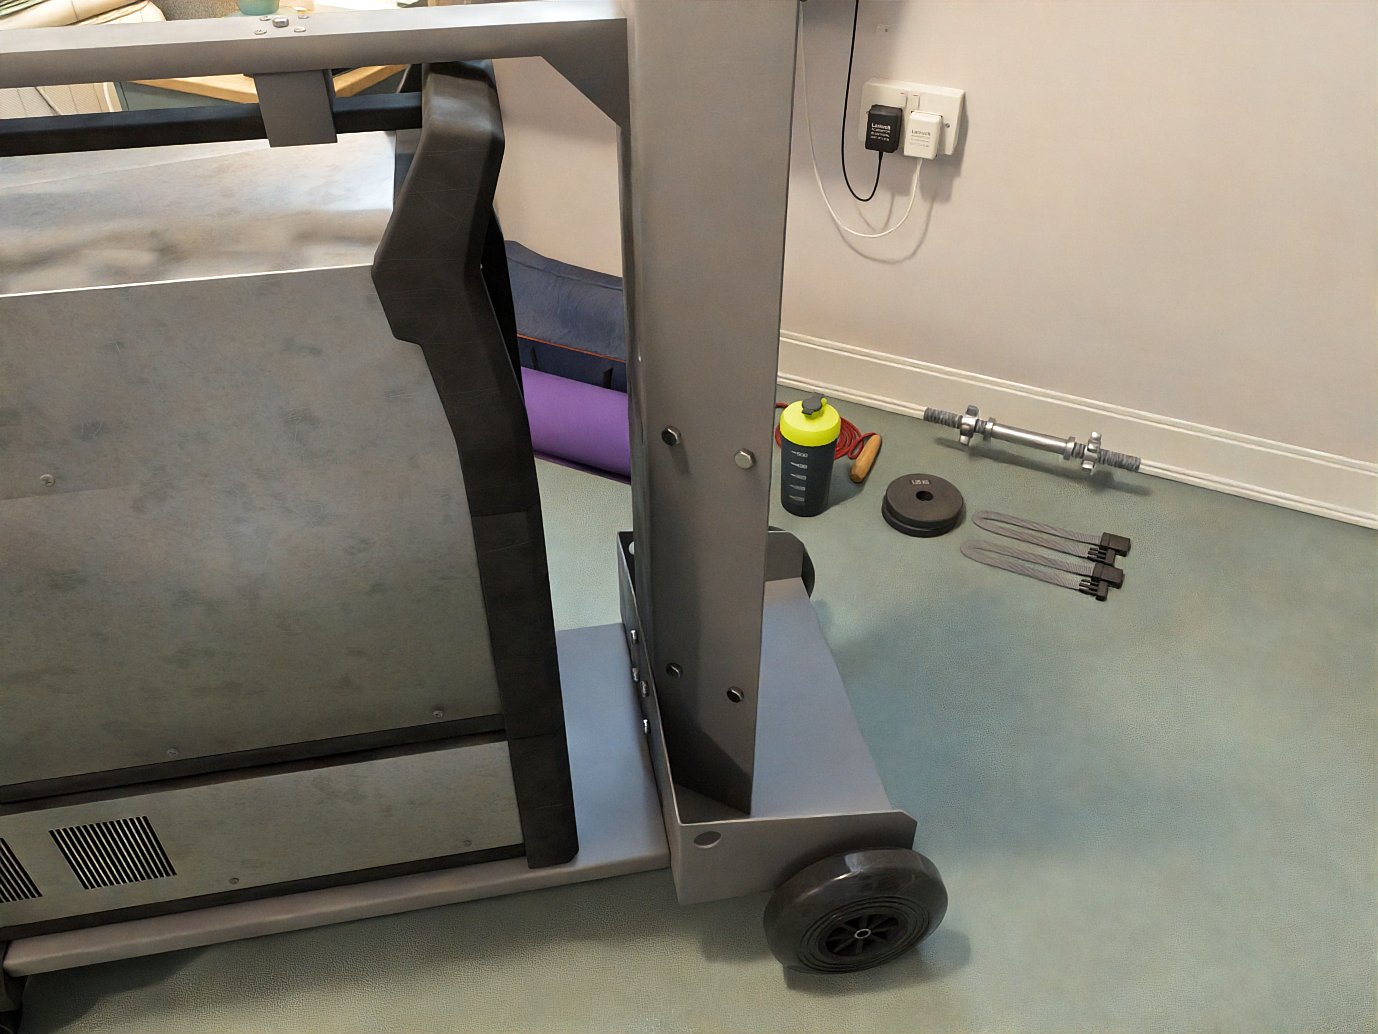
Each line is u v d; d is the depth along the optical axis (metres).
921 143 1.616
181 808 0.963
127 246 0.735
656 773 1.182
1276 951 1.180
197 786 0.950
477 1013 1.131
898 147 1.702
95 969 1.168
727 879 1.091
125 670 0.852
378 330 0.734
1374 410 1.632
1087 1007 1.134
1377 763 1.370
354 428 0.761
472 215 0.703
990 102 1.606
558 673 0.948
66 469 0.737
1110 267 1.673
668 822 1.112
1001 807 1.321
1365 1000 1.139
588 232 2.042
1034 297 1.752
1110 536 1.684
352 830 1.025
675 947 1.185
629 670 1.313
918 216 1.754
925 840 1.286
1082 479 1.810
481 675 0.929
